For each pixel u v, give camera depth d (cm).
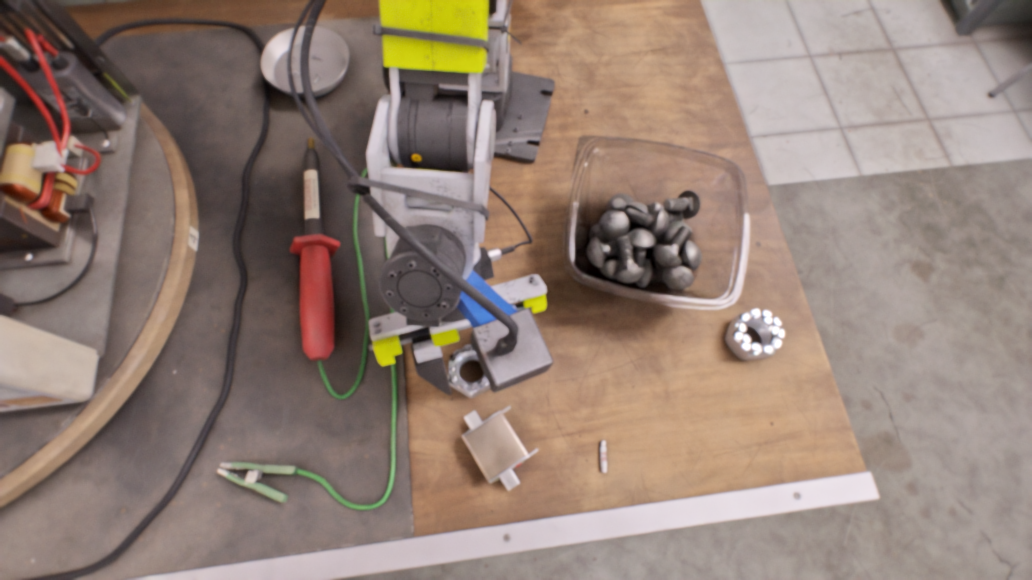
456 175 36.6
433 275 35.4
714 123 67.0
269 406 52.7
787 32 193.9
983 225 166.4
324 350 52.1
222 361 54.2
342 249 59.1
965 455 140.8
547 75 69.2
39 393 42.1
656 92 68.6
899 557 131.5
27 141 48.6
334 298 57.0
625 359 55.7
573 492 50.8
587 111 67.2
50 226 50.0
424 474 51.1
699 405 54.1
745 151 65.6
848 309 155.1
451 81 35.8
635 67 70.0
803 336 57.0
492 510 50.1
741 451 52.6
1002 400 146.4
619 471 51.6
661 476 51.5
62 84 50.5
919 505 136.0
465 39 33.9
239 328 55.5
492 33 50.2
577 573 128.6
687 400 54.3
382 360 46.3
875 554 131.6
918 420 143.9
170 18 64.5
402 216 38.0
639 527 49.4
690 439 52.9
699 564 130.0
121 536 48.2
